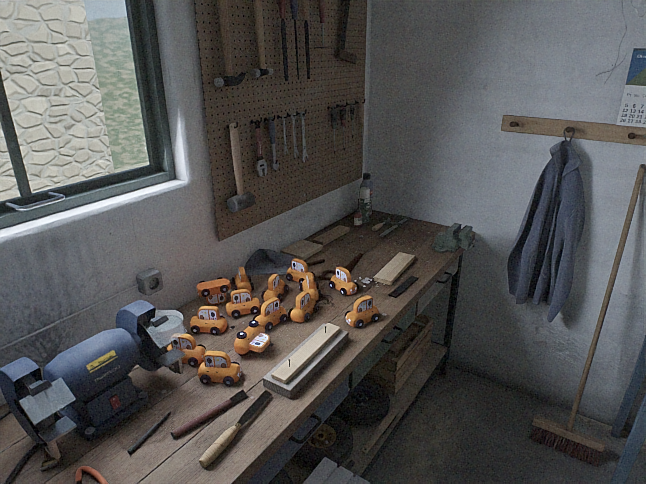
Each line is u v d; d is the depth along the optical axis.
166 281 1.477
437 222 2.316
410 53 2.100
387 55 2.168
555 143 1.874
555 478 1.876
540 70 1.815
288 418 1.069
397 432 2.126
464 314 2.405
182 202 1.458
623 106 1.671
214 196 1.539
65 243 1.163
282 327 1.423
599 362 2.072
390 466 1.950
